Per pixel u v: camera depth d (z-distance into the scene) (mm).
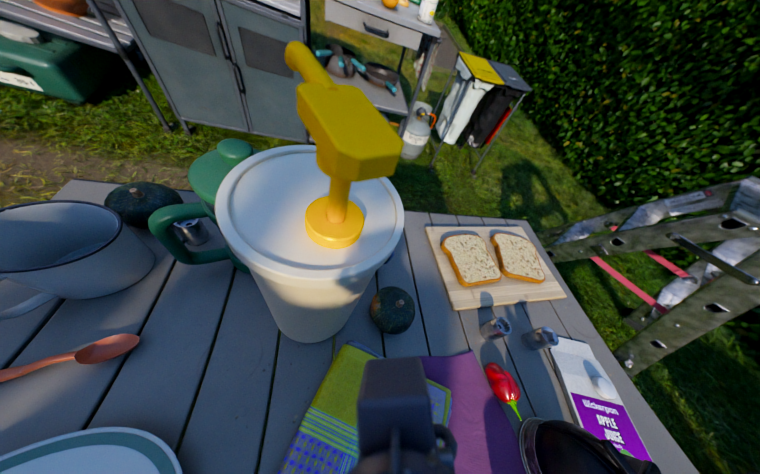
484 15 3920
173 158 1279
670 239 939
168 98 1261
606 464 281
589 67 2362
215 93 1260
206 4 1024
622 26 2163
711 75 1712
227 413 283
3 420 257
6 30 1205
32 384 270
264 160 196
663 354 1095
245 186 177
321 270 151
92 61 1367
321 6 3361
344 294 197
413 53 3334
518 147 2552
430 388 324
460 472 309
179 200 384
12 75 1225
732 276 884
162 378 288
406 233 513
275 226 164
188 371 295
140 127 1367
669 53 1920
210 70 1184
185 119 1343
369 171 104
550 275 541
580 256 1166
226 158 240
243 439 275
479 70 1474
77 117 1258
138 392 278
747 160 1576
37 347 285
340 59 1311
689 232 906
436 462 86
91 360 280
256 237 156
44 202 290
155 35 1086
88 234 334
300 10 1093
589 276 1650
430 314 418
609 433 379
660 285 1772
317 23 2982
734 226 860
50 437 255
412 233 518
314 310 210
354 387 308
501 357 409
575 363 434
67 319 301
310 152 217
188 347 307
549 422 331
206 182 249
